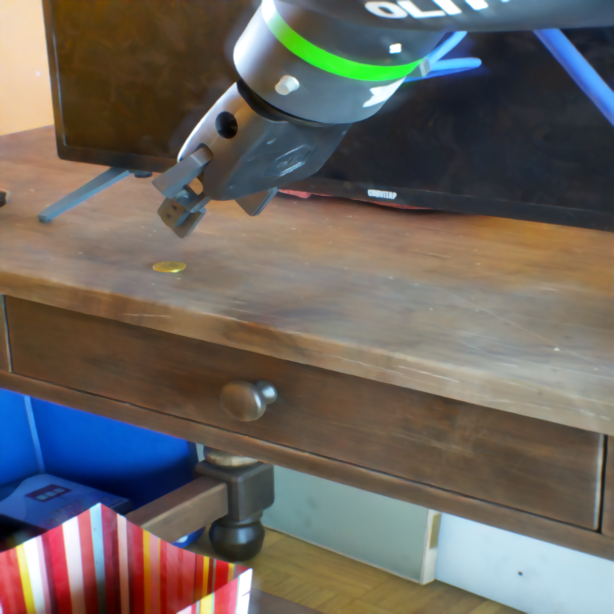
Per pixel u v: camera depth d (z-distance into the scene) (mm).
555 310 1044
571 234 1231
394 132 1149
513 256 1173
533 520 1009
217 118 962
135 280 1125
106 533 1661
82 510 2105
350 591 1975
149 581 1628
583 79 505
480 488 1025
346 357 990
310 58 877
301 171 1033
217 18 1193
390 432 1054
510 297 1074
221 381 1133
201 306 1063
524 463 995
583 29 1040
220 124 966
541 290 1088
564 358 953
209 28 1201
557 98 1069
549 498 994
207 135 972
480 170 1123
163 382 1171
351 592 1972
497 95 1092
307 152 1006
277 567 2040
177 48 1225
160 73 1244
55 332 1224
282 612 1669
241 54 922
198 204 1024
